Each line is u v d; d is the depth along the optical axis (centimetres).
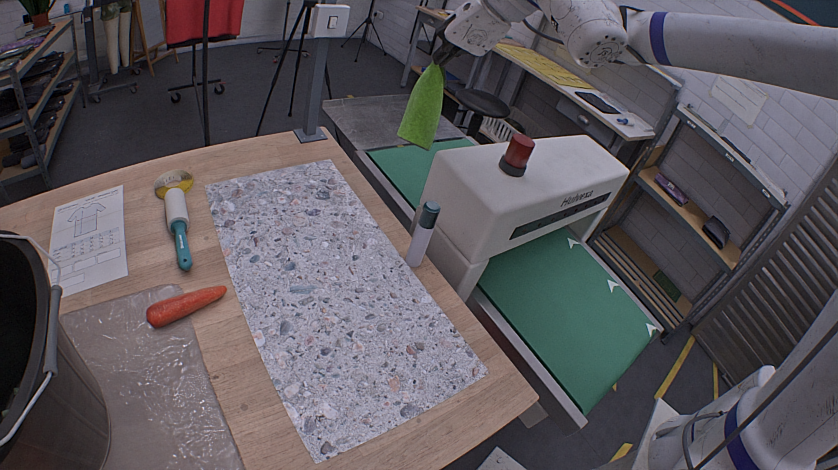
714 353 195.2
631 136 184.6
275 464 41.3
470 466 126.5
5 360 27.6
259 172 83.6
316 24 73.6
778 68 27.9
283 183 82.6
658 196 185.7
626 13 44.4
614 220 262.5
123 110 237.4
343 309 63.3
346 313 62.9
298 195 81.0
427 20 303.1
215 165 81.5
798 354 23.0
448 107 358.1
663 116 203.8
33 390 16.3
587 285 98.5
